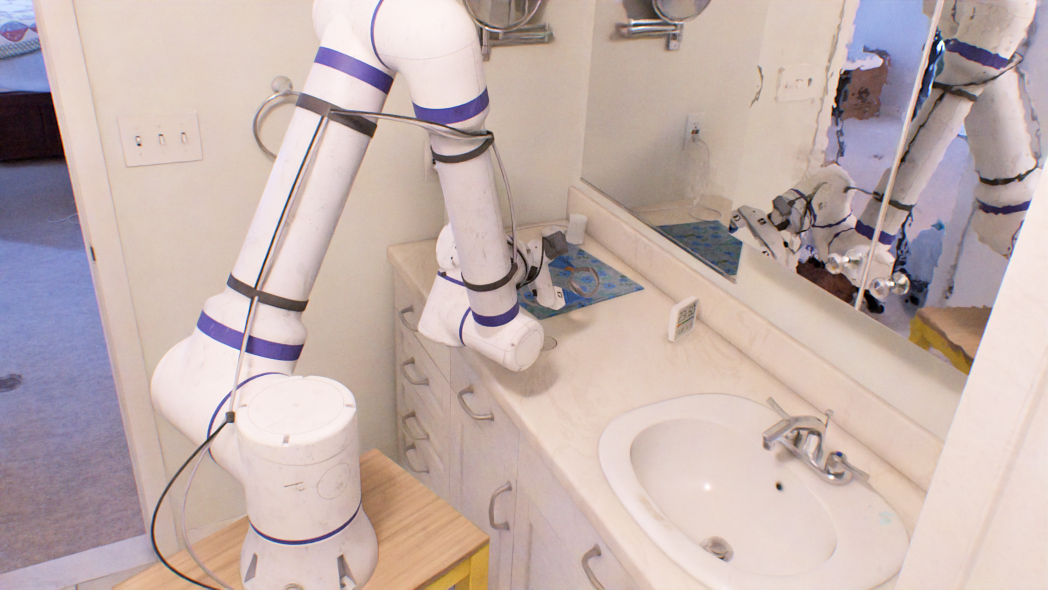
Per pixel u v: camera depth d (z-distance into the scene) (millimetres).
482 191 1282
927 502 931
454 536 1311
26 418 2848
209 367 1192
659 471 1585
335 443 1092
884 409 1480
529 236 2302
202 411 1173
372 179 2109
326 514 1129
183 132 1856
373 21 1153
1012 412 821
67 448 2721
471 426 1878
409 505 1367
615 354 1776
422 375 2162
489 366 1711
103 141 1792
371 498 1378
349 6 1184
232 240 2014
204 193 1936
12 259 3875
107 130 1786
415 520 1338
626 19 2014
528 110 2226
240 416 1098
